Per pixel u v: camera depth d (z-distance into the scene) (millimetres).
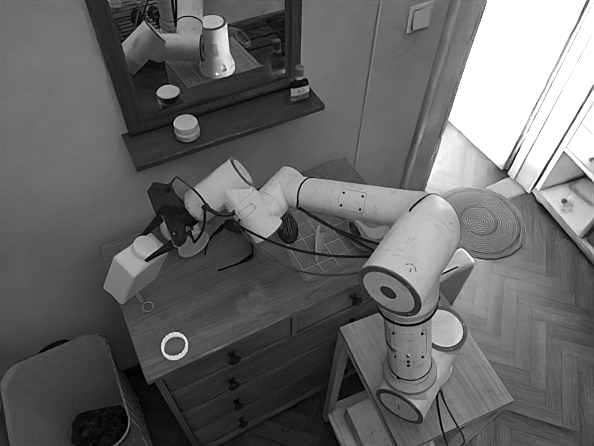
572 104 2377
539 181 2722
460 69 1699
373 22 1383
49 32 994
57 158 1213
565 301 2420
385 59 1513
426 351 976
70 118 1153
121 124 1231
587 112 2310
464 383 1304
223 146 1452
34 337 1671
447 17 1497
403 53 1532
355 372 2123
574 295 2442
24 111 1088
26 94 1063
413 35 1496
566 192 2740
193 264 1440
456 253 1826
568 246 2623
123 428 1879
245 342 1383
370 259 823
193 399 1501
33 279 1472
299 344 1592
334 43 1371
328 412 1922
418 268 789
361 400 1956
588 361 2235
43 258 1430
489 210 2747
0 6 920
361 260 1462
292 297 1382
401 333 918
